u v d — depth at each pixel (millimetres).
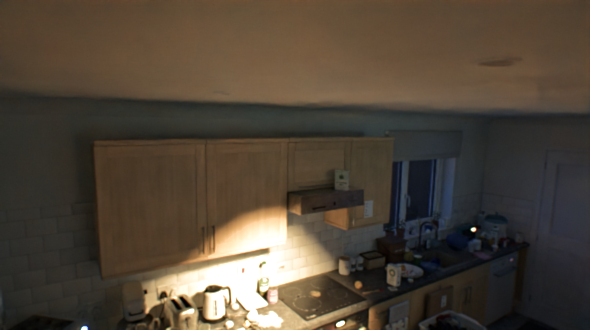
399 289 2884
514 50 566
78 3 369
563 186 3792
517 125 4126
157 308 2395
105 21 434
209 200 2172
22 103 1846
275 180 2422
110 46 578
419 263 3338
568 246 3775
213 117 2443
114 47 585
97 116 2063
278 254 2891
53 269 2033
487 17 398
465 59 648
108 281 2204
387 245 3356
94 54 648
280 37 502
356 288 2892
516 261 3985
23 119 1877
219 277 2623
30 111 1884
